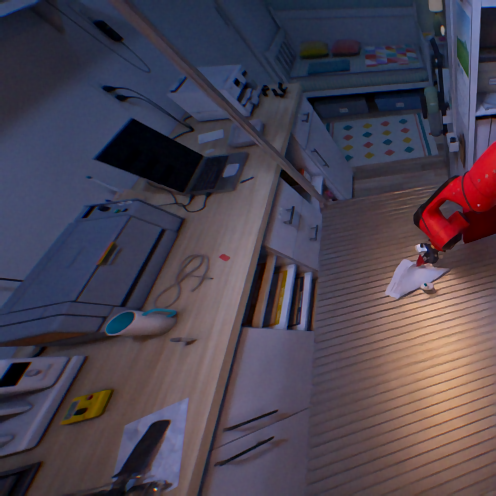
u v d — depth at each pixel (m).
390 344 0.762
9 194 0.683
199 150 1.094
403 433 0.642
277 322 0.949
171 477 0.515
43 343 0.592
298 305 1.114
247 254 0.814
